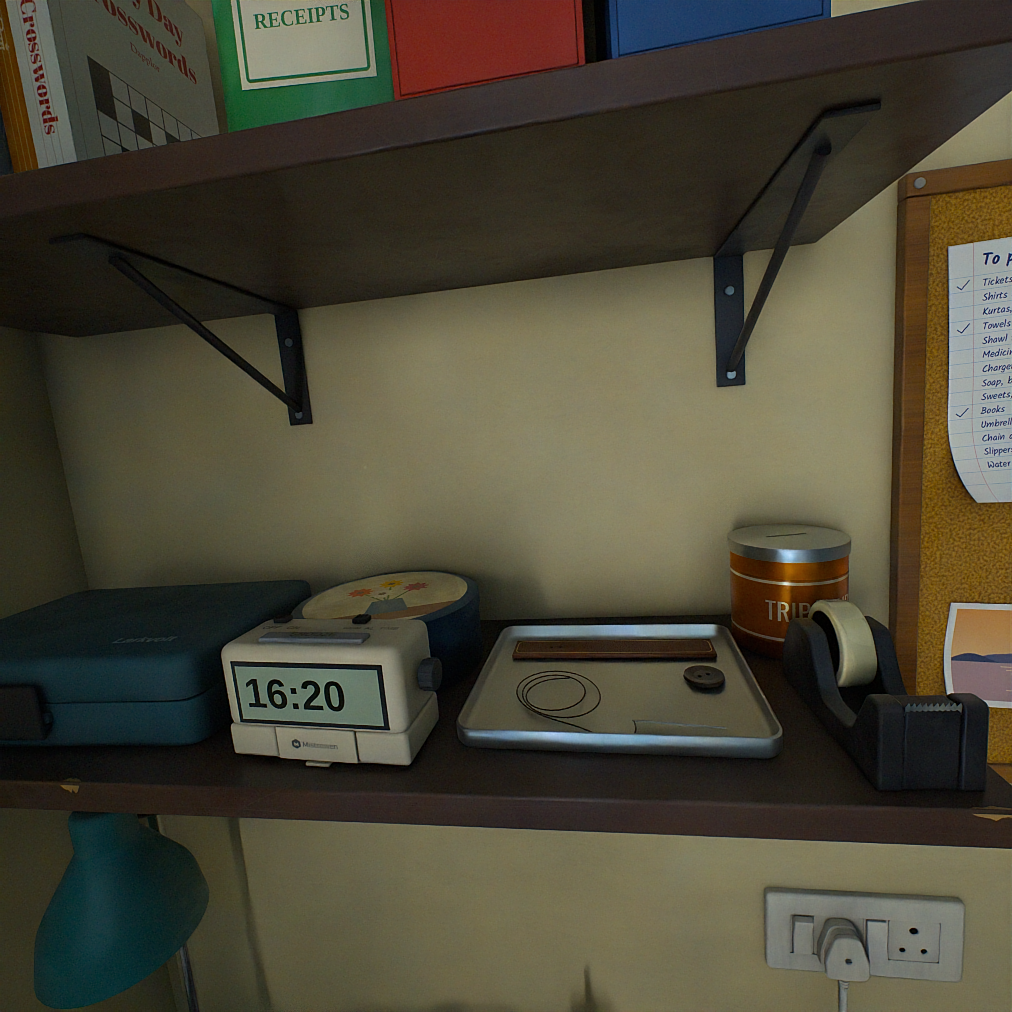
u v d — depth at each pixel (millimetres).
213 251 338
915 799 251
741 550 405
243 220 295
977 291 412
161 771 323
